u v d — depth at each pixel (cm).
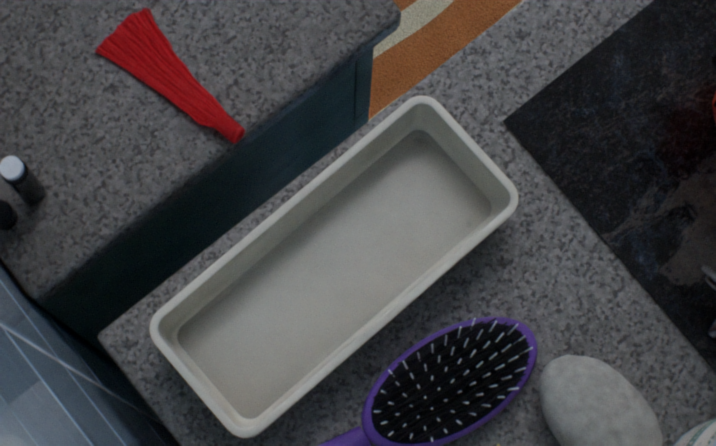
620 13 93.1
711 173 90.5
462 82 91.8
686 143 90.9
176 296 84.9
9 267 88.9
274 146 99.8
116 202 89.6
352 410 87.1
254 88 91.4
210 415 86.8
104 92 91.2
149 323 88.0
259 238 86.3
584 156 90.6
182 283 88.6
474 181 89.9
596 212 89.8
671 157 90.7
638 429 83.9
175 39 92.0
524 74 92.0
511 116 91.1
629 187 90.2
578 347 88.2
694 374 88.0
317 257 88.8
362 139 87.2
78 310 99.6
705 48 92.4
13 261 88.7
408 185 89.9
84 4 92.5
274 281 88.4
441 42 180.0
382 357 87.8
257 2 92.7
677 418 87.4
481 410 85.0
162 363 87.5
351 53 92.5
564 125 91.0
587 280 89.1
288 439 86.6
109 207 89.5
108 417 82.5
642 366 88.0
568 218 90.0
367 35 92.5
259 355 87.4
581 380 85.0
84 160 90.2
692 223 89.8
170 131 90.7
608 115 91.2
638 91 91.6
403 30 180.4
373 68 179.2
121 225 89.4
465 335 86.8
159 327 84.9
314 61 91.9
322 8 92.7
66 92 91.1
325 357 87.4
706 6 93.0
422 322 88.4
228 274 87.5
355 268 88.7
